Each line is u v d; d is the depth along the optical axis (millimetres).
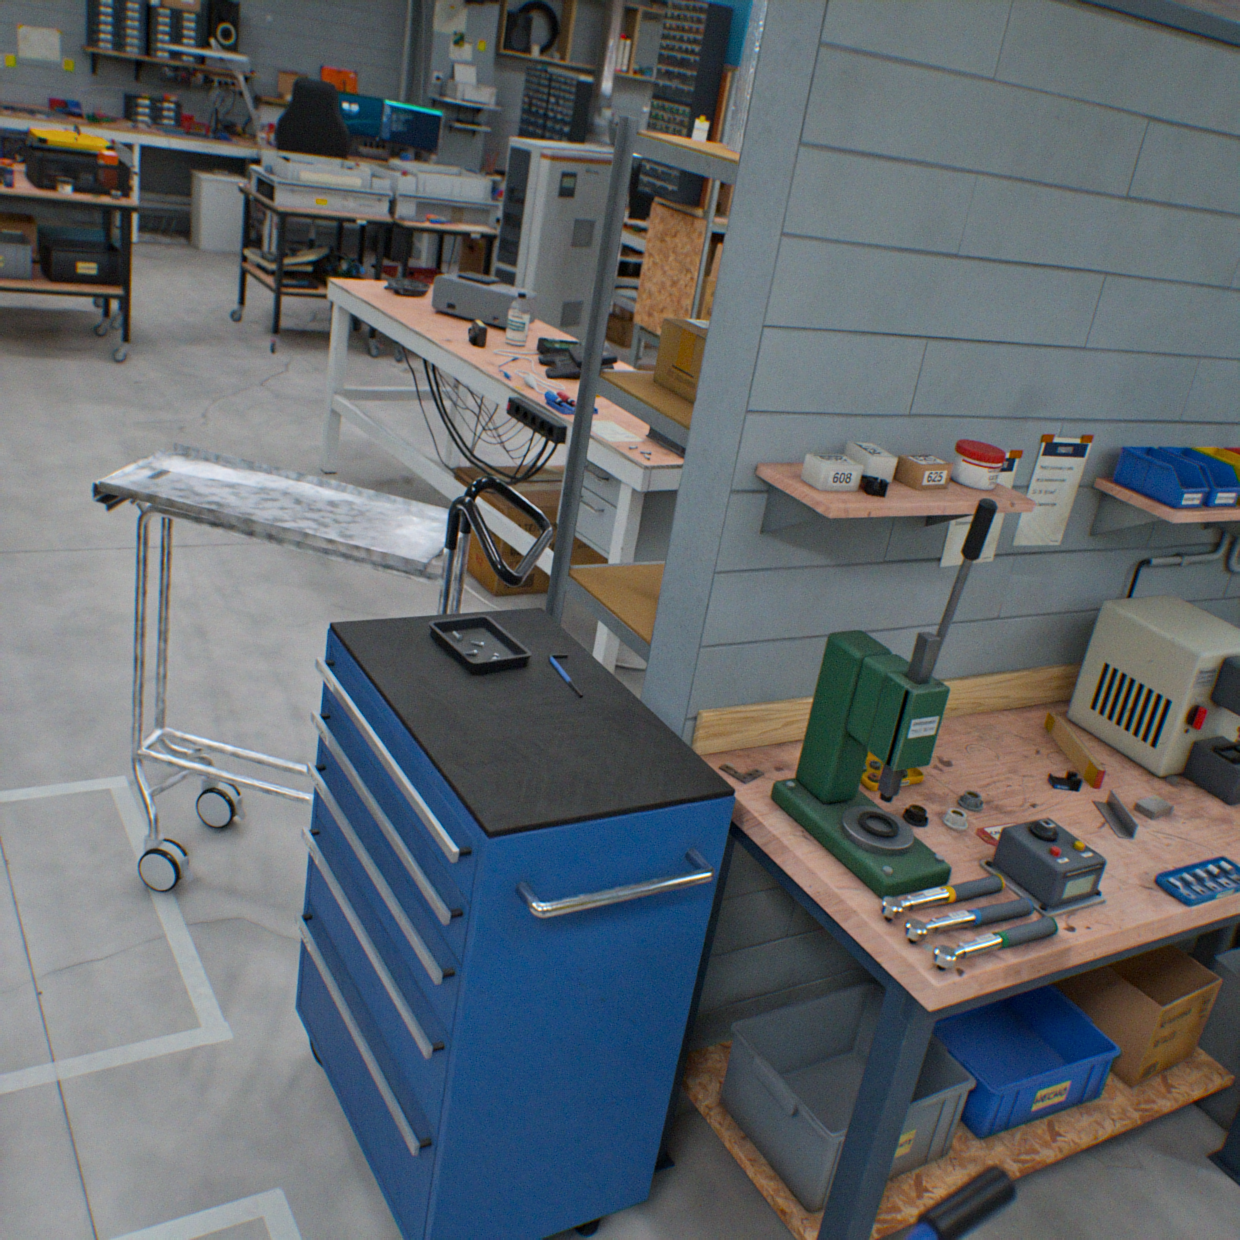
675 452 4191
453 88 10998
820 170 1995
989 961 1920
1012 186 2214
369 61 11138
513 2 11584
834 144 1990
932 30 2002
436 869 1983
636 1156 2292
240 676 4143
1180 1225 2735
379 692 2148
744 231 2084
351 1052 2366
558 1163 2186
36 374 6601
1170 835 2382
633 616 2582
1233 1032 2997
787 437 2171
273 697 4059
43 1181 2333
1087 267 2389
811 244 2041
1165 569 2903
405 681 2182
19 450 5592
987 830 2272
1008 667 2742
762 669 2358
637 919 2051
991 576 2594
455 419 6325
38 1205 2287
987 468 2236
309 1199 2400
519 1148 2119
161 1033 2705
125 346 7014
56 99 9994
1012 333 2354
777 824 2165
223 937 3009
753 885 2585
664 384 2564
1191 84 2343
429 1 10925
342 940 2372
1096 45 2188
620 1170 2283
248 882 3208
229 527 2875
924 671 2001
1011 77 2120
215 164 10821
